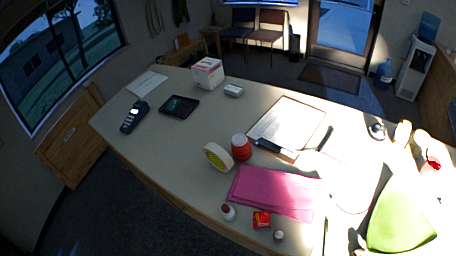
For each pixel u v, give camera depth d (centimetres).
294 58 297.7
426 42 177.1
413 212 52.7
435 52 194.0
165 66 119.3
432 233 45.6
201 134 76.8
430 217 51.3
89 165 156.8
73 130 128.4
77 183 140.7
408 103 244.5
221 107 87.4
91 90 141.3
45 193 103.1
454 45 173.6
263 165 67.5
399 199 56.4
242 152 64.7
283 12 251.9
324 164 67.6
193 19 275.0
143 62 222.2
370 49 260.6
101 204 141.2
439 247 43.4
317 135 76.3
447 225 47.9
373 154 70.1
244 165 64.9
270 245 49.9
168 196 117.4
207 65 89.9
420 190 58.7
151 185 102.4
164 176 63.6
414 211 52.8
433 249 43.5
